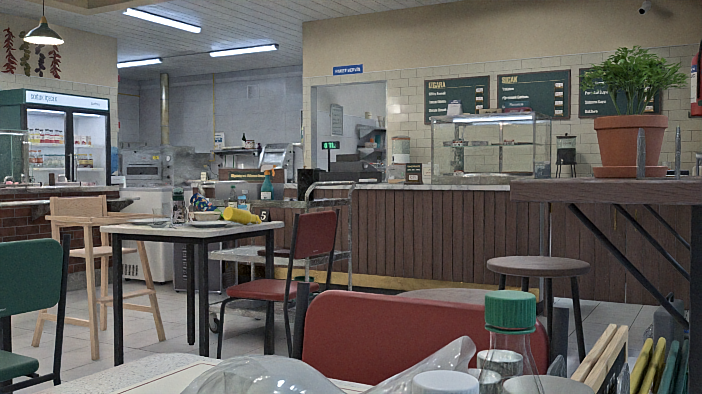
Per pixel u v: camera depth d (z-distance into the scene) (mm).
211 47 9972
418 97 7584
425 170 5432
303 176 3854
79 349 3835
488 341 909
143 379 867
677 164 1133
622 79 1402
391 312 987
